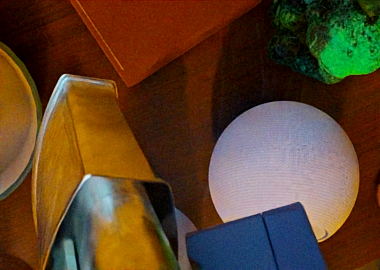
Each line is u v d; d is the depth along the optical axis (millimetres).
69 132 78
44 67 390
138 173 64
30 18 382
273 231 64
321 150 338
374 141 435
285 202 334
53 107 99
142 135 409
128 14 373
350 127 430
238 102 414
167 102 407
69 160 71
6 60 377
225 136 367
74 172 67
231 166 350
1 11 378
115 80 399
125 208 58
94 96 92
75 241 62
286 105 362
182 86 406
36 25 384
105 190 61
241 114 379
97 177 60
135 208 58
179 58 402
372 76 424
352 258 453
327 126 351
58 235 61
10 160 393
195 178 421
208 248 65
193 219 427
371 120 431
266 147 339
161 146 413
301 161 334
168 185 62
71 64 392
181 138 414
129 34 376
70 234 61
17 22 381
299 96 419
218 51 404
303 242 62
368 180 441
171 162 416
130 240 52
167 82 404
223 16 382
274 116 352
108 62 396
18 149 392
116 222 55
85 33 389
